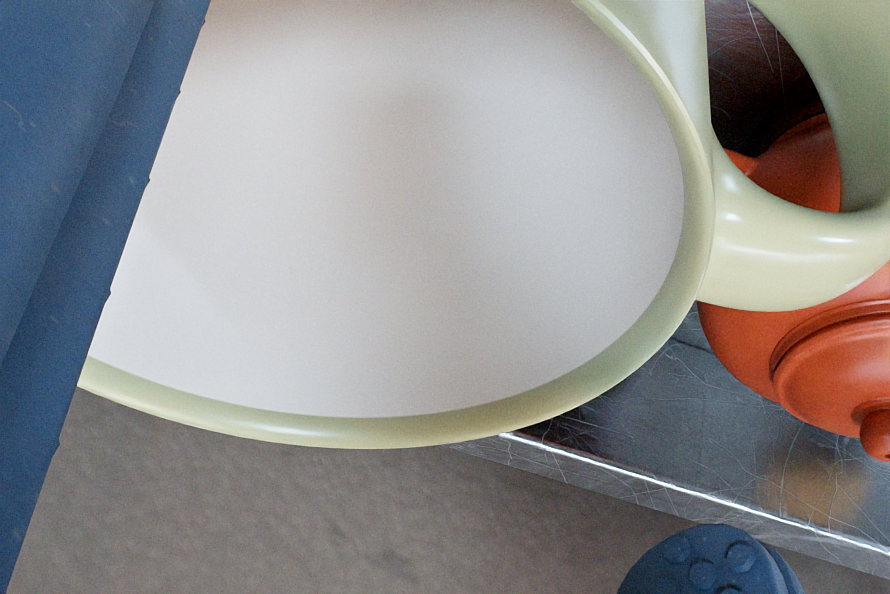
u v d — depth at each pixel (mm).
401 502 327
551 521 345
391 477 329
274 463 316
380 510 323
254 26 202
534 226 169
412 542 322
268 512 308
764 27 249
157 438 305
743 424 346
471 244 175
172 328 166
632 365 139
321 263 179
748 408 350
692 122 105
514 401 154
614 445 321
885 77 179
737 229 143
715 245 144
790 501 339
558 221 165
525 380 154
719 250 145
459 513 333
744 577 109
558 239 163
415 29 209
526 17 199
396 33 209
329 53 205
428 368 165
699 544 114
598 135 166
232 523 302
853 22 186
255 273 176
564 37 188
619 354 140
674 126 106
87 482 291
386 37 208
